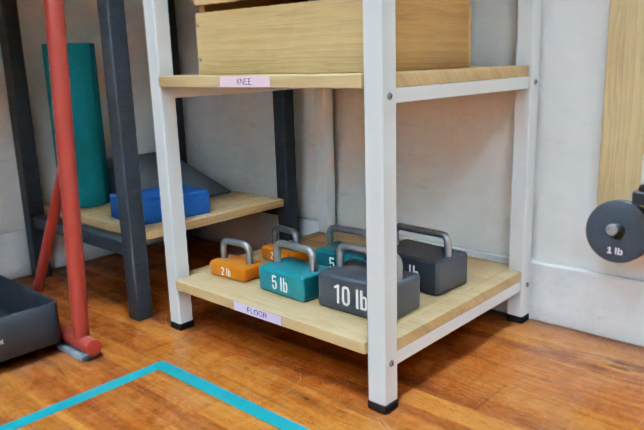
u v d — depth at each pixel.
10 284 1.238
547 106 1.143
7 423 0.919
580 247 1.151
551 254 1.189
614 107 1.036
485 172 1.247
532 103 1.121
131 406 0.956
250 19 1.019
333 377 1.025
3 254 1.527
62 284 1.505
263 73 1.023
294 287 1.066
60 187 1.045
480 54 1.208
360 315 0.992
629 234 1.031
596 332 1.146
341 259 1.050
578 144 1.119
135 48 1.723
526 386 0.979
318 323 0.978
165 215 1.182
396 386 0.923
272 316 1.027
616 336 1.124
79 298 1.095
